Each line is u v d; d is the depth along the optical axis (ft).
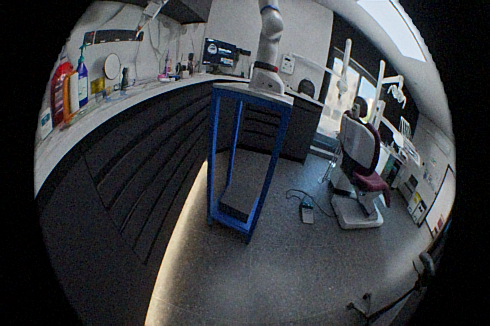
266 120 6.295
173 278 2.334
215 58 5.491
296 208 4.812
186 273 2.533
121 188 1.242
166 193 2.449
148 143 1.638
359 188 3.527
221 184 5.066
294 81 6.681
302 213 4.522
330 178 6.168
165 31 2.760
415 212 4.728
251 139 6.824
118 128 0.979
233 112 5.764
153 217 1.979
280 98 1.906
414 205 5.060
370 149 2.534
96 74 1.112
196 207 4.068
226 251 3.226
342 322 1.607
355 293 2.213
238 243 3.468
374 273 2.564
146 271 1.608
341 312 1.868
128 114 1.177
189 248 3.041
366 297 1.860
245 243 3.503
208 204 3.263
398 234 3.885
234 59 6.335
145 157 1.619
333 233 4.078
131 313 0.856
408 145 2.757
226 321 1.883
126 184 1.345
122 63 1.769
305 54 5.768
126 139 1.152
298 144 6.744
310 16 4.398
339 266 3.058
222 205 3.399
